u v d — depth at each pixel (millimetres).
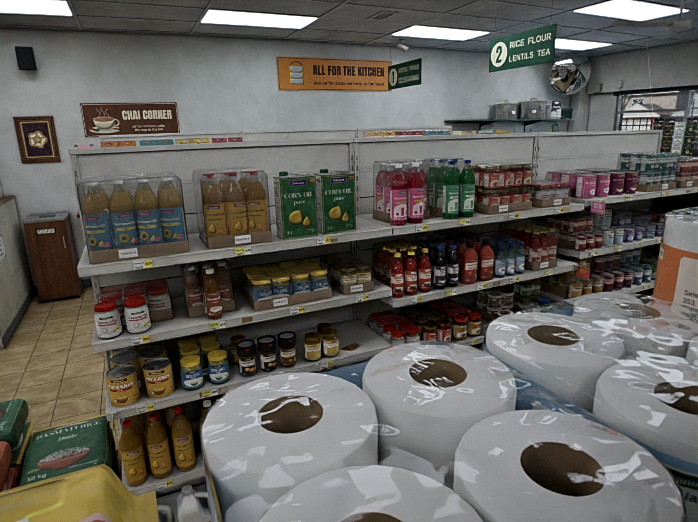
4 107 5107
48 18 4670
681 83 7018
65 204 5590
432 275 2299
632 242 2808
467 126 7834
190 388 1822
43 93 5233
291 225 1850
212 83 5982
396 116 7222
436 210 2250
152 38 5572
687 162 2901
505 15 5161
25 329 4616
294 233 1863
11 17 4554
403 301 2149
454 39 6491
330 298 2000
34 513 260
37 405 3282
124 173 1868
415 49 7093
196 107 5968
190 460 1893
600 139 2998
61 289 5401
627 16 5226
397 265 2115
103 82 5462
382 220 2174
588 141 2955
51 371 3766
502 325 417
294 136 4612
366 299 2055
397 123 7258
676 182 2922
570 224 2672
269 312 1873
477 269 2360
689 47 6838
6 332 4318
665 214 3035
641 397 300
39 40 5100
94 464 1985
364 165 2318
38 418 3127
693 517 260
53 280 5343
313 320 2400
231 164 2041
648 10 4950
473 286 2313
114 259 1599
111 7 4377
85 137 5509
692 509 259
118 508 287
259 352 2138
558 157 2870
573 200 2591
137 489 1806
